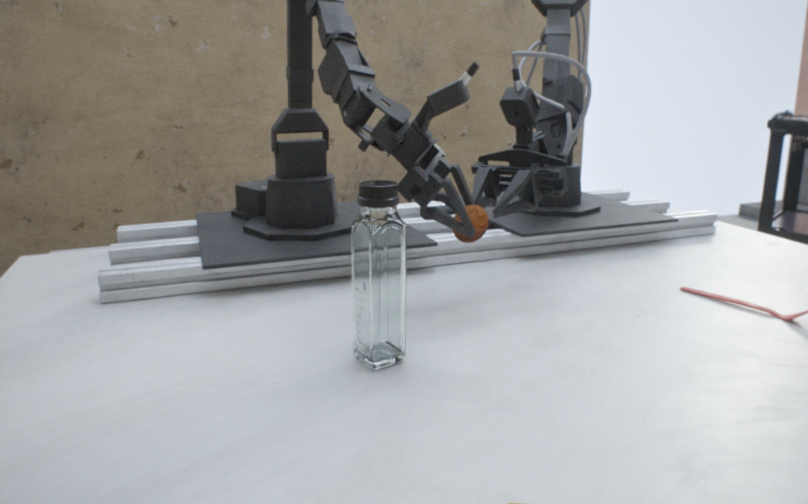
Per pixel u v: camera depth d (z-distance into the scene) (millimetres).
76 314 793
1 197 3131
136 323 764
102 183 3311
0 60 2986
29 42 3018
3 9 2939
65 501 428
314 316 792
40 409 553
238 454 492
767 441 497
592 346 696
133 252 963
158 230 1102
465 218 743
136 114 3297
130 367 643
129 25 3180
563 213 1149
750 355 663
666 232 1173
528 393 591
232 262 856
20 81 3043
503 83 4092
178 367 645
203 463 479
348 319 782
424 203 736
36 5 2991
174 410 558
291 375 631
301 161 1030
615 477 458
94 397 578
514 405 569
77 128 3199
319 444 508
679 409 554
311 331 744
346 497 441
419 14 3767
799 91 6572
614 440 508
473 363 657
